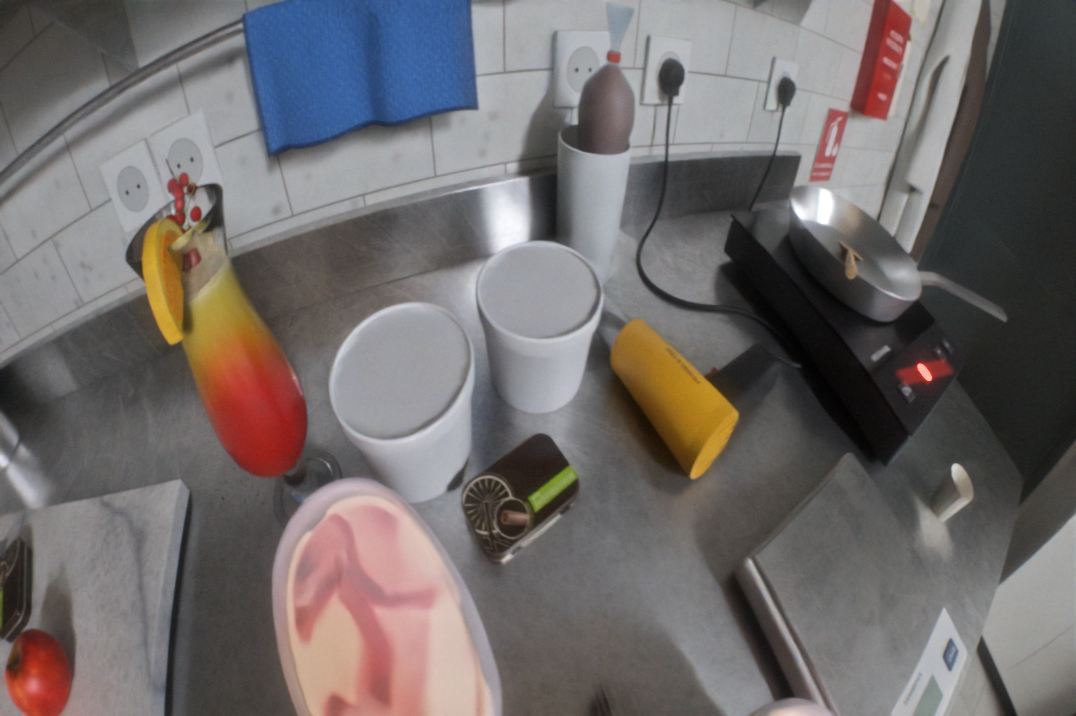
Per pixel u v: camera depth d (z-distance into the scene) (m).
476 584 0.280
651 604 0.266
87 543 0.222
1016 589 0.499
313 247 0.445
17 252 0.247
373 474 0.315
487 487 0.309
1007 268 0.747
